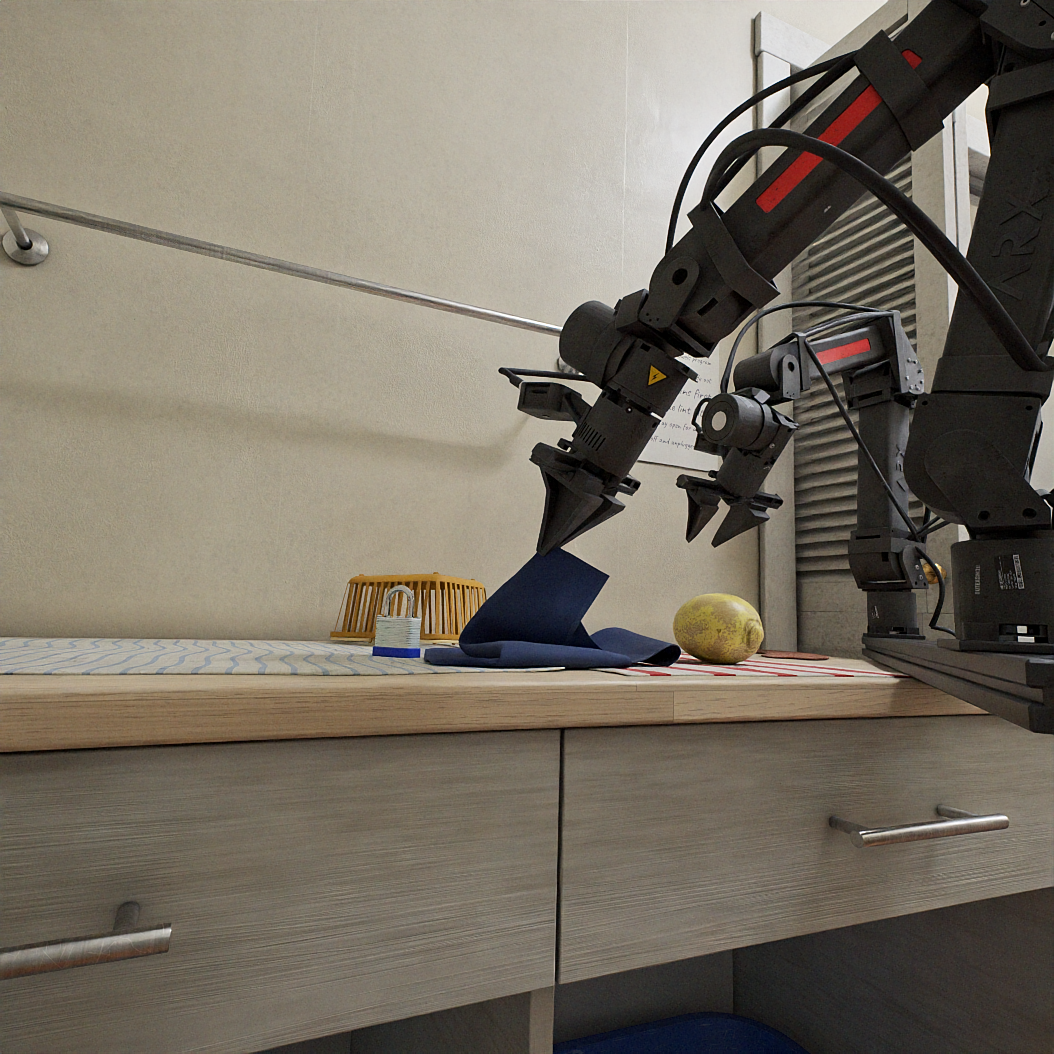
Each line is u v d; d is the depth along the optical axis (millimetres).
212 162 929
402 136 1050
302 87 992
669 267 537
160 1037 348
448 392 1038
